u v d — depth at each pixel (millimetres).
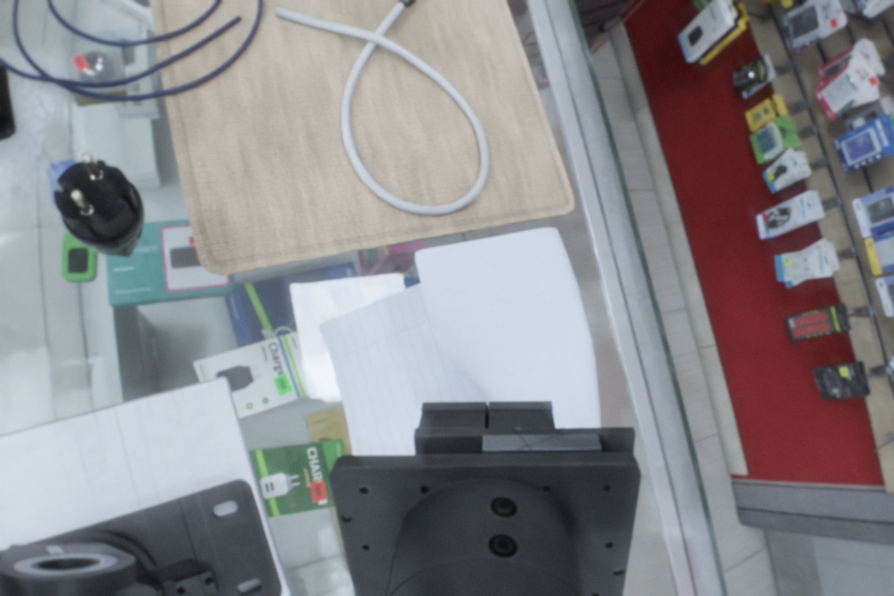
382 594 191
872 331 1264
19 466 247
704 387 1798
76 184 230
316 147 364
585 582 187
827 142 1290
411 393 322
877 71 1064
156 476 278
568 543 160
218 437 296
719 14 1320
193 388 295
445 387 318
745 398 1675
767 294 1549
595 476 167
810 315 1315
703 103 1641
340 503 170
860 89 1063
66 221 240
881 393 1261
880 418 1271
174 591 261
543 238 314
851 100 1086
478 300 306
